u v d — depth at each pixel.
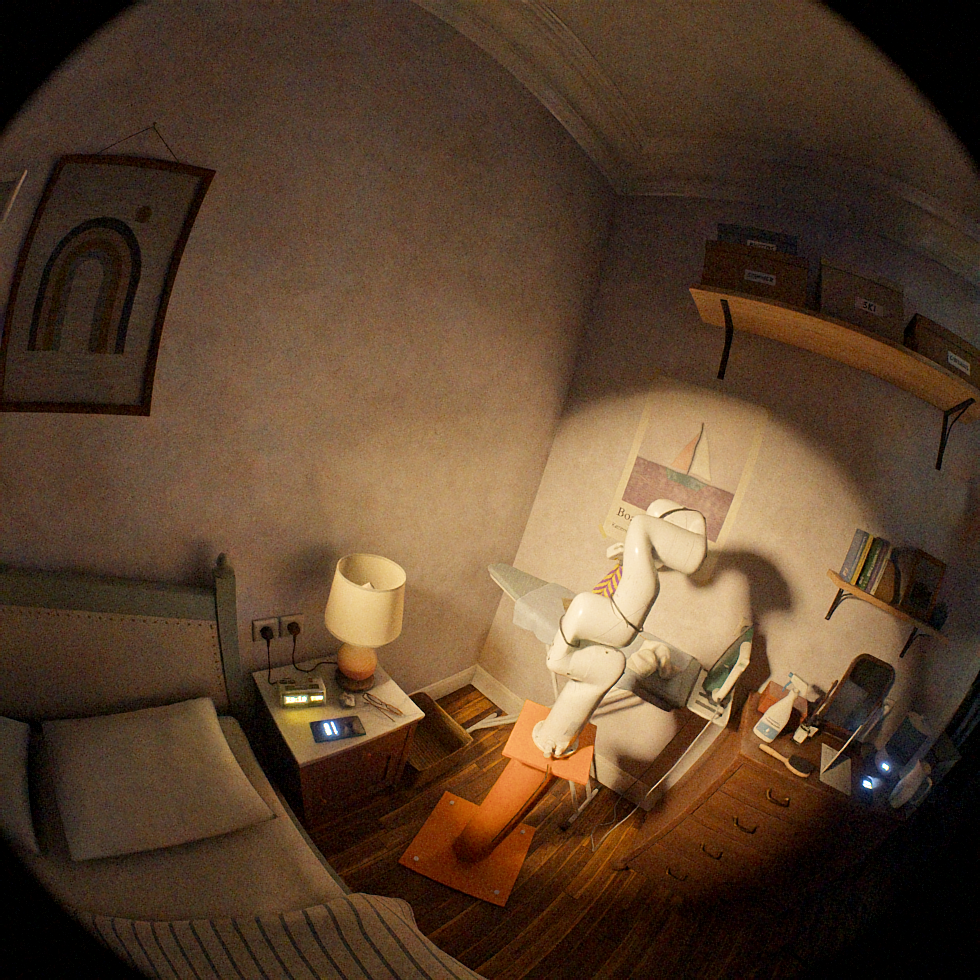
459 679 1.871
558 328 1.429
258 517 0.843
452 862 0.876
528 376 1.403
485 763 1.432
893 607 0.582
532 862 0.923
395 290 0.889
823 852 0.339
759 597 1.064
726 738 0.931
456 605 1.609
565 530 1.642
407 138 0.691
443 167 0.804
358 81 0.510
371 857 0.824
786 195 0.827
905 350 0.496
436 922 0.603
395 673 1.474
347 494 1.022
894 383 0.670
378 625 0.909
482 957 0.467
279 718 0.802
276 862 0.431
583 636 0.680
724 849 0.615
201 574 0.760
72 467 0.449
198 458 0.684
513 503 1.636
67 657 0.421
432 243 0.900
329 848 0.804
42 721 0.293
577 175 1.162
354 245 0.757
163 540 0.663
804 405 0.960
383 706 0.993
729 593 1.147
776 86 0.371
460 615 1.662
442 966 0.261
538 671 1.706
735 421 1.150
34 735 0.255
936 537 0.550
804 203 0.787
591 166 1.194
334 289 0.774
